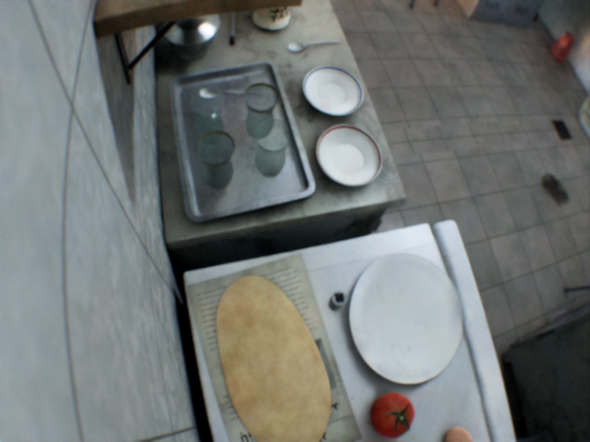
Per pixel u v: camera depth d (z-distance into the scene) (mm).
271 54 796
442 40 2188
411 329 622
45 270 163
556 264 1709
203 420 651
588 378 990
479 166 1849
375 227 840
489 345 638
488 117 1994
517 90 2140
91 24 273
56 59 195
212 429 530
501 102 2064
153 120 663
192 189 652
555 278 1679
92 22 276
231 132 705
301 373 563
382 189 707
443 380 602
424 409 580
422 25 2214
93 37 281
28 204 152
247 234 671
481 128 1951
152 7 286
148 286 429
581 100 2271
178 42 690
